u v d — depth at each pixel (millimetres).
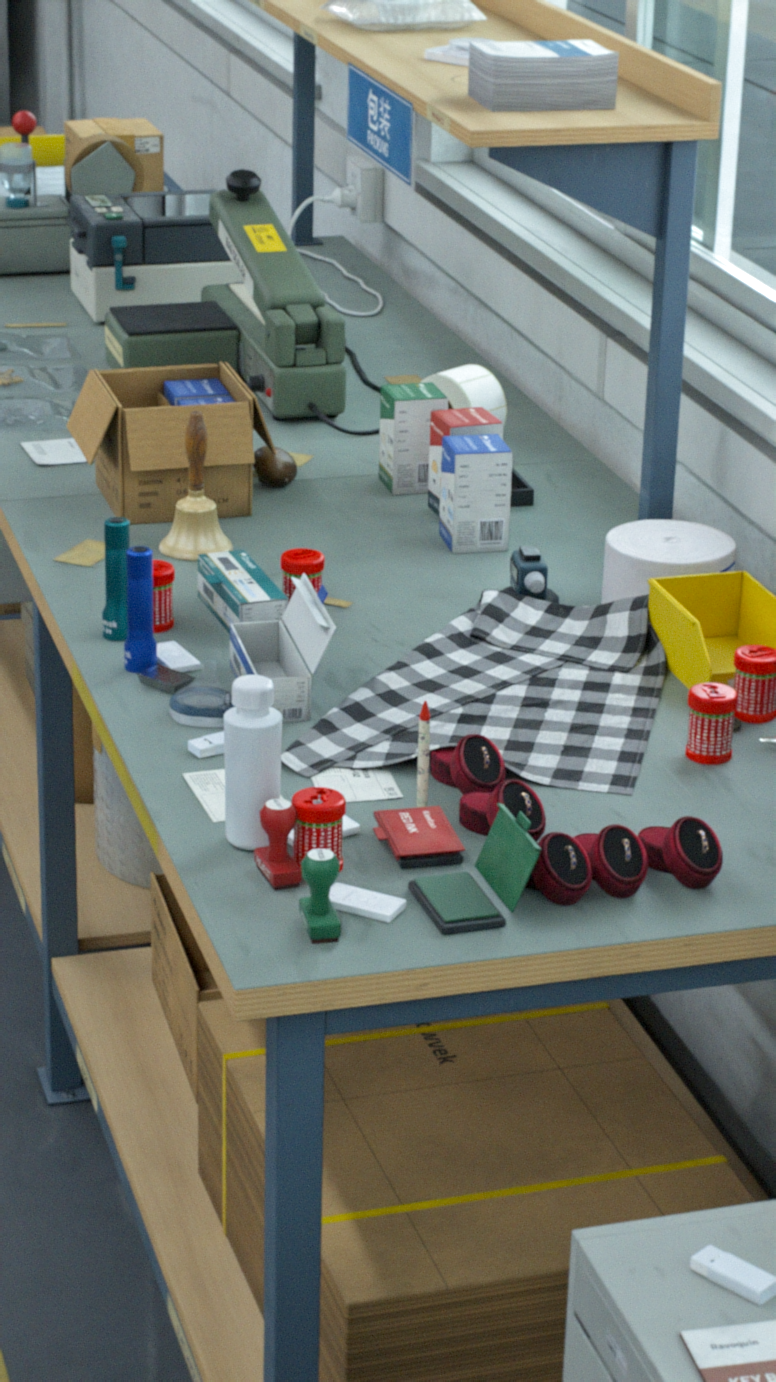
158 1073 3167
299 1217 2257
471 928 2226
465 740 2454
